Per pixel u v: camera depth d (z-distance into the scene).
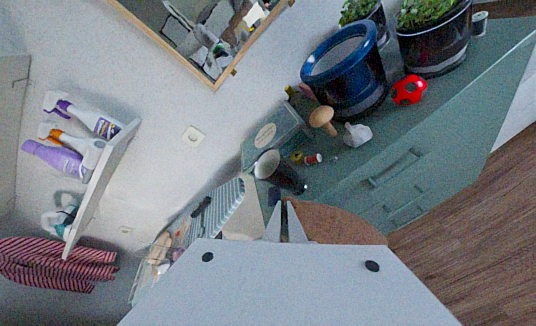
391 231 0.804
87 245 0.990
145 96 0.527
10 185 0.576
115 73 0.466
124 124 0.518
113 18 0.386
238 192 0.535
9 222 0.730
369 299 0.051
